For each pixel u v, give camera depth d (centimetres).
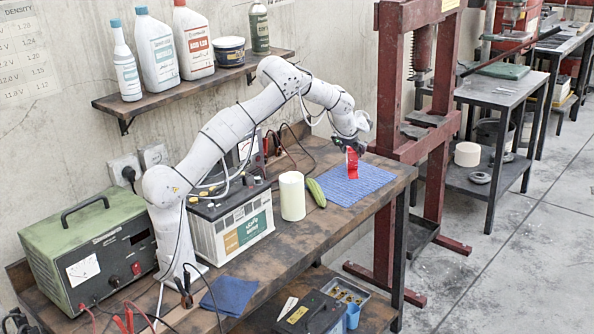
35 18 129.4
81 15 138.1
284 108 212.9
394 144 218.1
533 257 275.4
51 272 125.5
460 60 332.9
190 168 128.5
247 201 149.4
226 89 185.4
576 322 234.0
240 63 167.7
